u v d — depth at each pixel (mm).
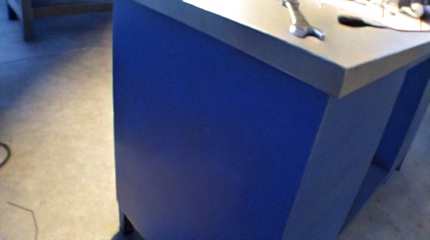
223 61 539
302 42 425
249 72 502
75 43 2717
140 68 748
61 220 1121
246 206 582
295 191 489
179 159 712
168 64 659
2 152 1359
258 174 540
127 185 977
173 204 784
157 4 607
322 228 757
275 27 475
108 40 2906
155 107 737
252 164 545
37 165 1341
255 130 522
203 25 525
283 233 528
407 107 1298
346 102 472
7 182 1213
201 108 612
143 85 755
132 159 900
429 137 2297
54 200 1195
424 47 710
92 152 1497
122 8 752
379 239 1308
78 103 1858
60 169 1352
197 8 526
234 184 592
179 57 626
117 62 833
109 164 1448
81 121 1703
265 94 489
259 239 577
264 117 501
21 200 1153
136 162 885
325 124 442
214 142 607
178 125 683
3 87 1862
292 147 474
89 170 1387
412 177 1773
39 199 1180
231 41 487
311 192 537
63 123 1655
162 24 643
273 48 433
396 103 1331
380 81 579
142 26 701
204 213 690
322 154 490
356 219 1401
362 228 1355
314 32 472
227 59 531
